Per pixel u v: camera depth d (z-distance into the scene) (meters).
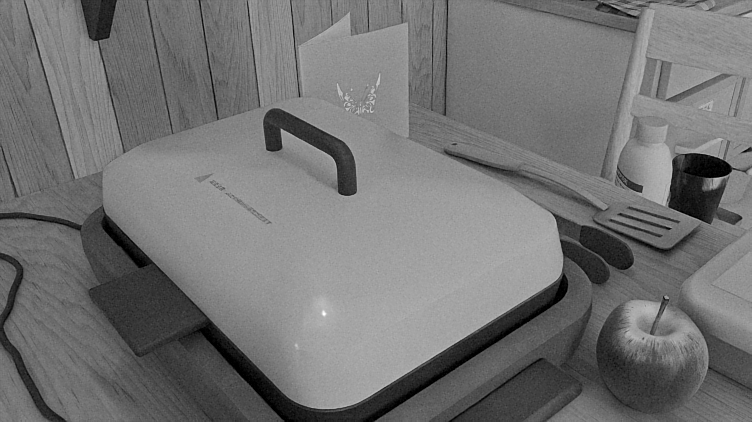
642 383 0.470
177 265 0.503
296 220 0.483
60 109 1.104
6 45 1.021
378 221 0.480
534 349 0.473
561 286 0.541
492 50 1.490
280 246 0.458
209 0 1.193
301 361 0.399
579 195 0.753
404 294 0.427
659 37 1.123
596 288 0.630
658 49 1.130
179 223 0.504
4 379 0.552
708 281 0.532
